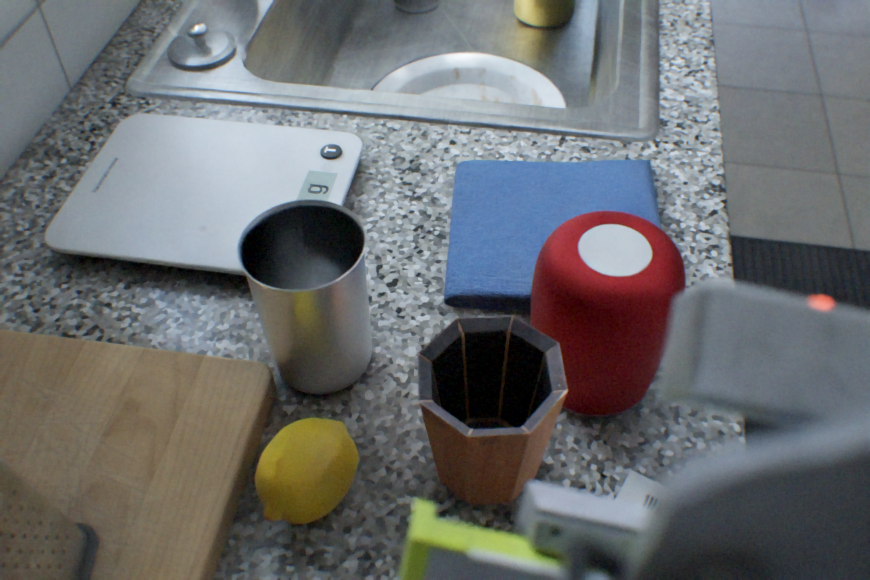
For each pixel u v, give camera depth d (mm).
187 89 795
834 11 2583
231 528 502
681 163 715
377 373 576
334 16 1098
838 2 2618
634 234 495
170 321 610
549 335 503
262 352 590
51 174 723
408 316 609
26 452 513
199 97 787
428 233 665
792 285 1829
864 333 175
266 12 888
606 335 476
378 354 587
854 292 1811
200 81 806
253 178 685
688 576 123
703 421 545
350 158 700
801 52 2434
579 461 527
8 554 392
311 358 527
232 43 838
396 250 653
